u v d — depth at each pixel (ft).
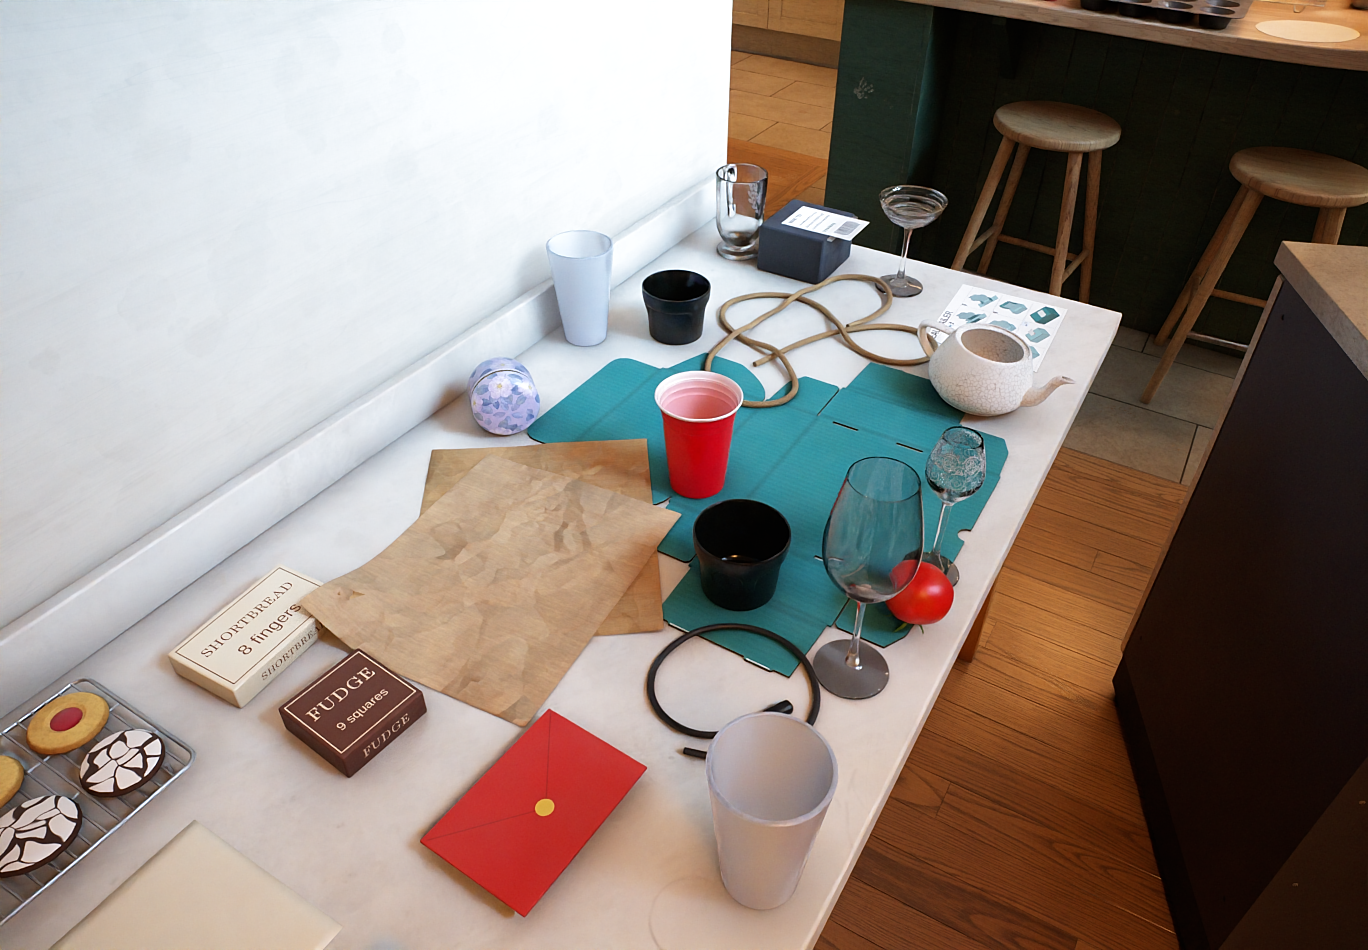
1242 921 4.194
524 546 3.298
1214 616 4.700
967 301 4.750
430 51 3.380
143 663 2.876
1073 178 8.077
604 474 3.606
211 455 3.149
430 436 3.796
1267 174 7.407
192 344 2.949
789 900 2.344
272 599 2.978
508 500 3.487
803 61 16.632
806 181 12.442
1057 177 9.180
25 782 2.551
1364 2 7.665
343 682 2.724
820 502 3.508
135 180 2.618
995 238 9.602
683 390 3.477
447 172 3.654
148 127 2.599
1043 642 6.322
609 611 3.066
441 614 3.046
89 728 2.598
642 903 2.332
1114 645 6.312
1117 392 8.684
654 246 4.995
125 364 2.776
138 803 2.509
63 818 2.383
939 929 4.812
